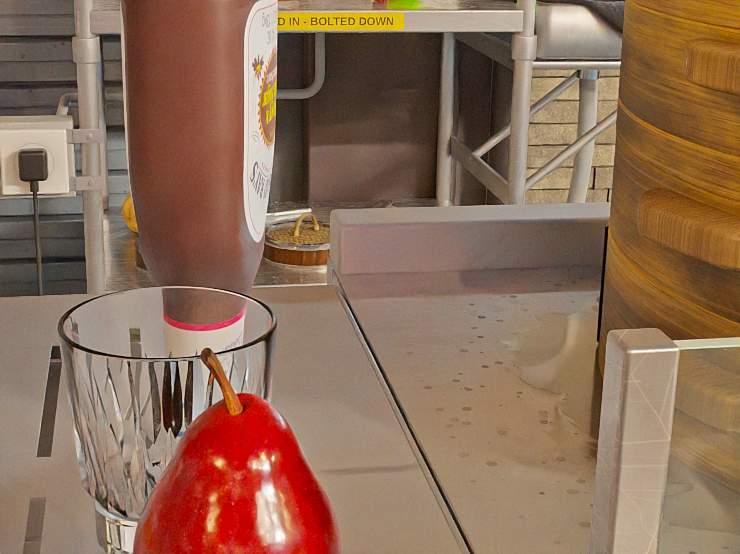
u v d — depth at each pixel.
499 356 0.739
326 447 0.621
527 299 0.836
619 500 0.382
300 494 0.440
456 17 1.706
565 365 0.727
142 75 0.531
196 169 0.540
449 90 2.172
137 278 1.789
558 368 0.722
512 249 0.892
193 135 0.536
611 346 0.379
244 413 0.441
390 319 0.794
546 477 0.595
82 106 1.654
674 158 0.594
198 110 0.533
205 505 0.429
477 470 0.601
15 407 0.657
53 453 0.608
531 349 0.749
